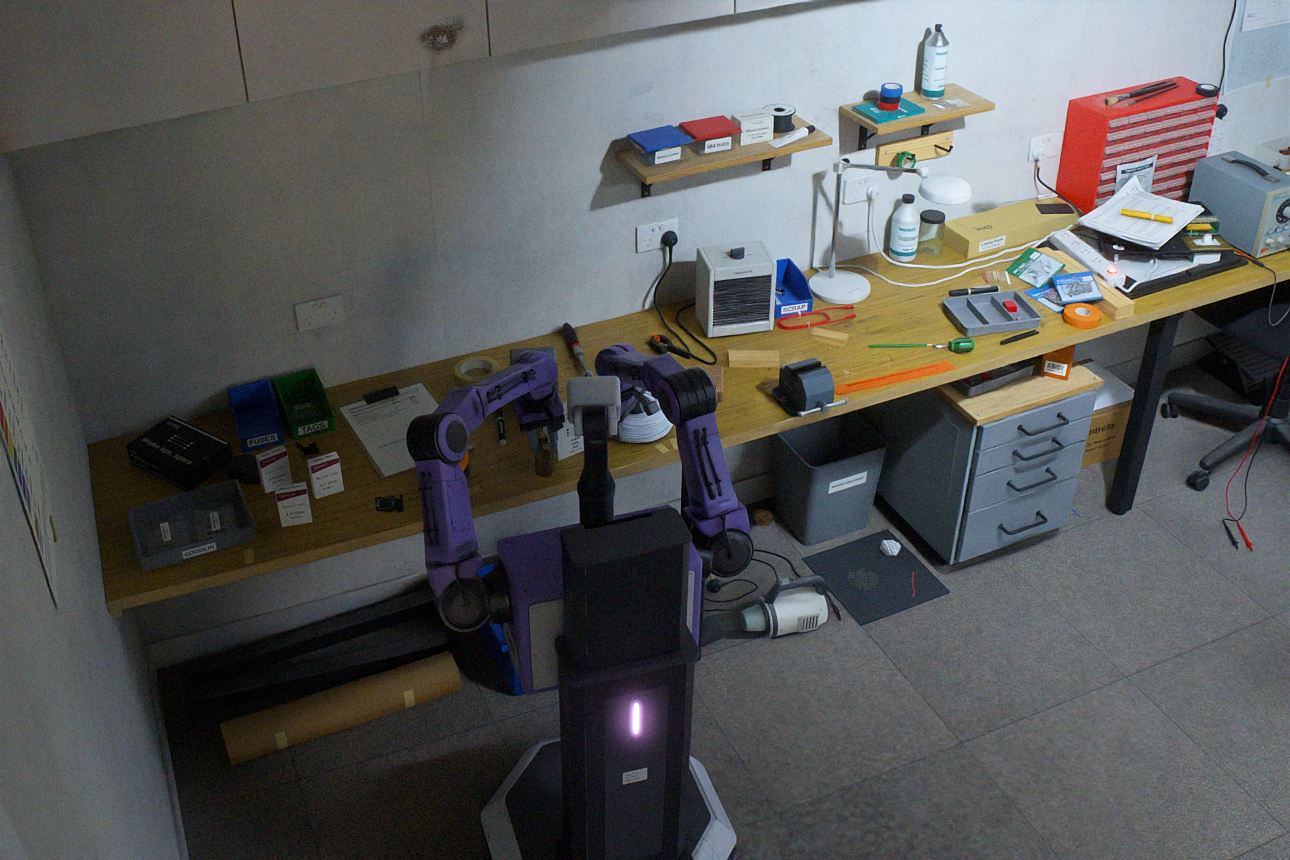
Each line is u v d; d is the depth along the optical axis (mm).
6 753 1077
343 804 2829
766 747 2848
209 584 2472
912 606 3184
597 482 2077
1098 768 2673
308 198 2791
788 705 2950
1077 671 2925
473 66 2764
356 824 2776
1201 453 3581
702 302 3048
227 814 2829
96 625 2138
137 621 3182
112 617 2491
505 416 2850
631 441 2704
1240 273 3063
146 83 2286
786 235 3230
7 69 2199
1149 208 3187
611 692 2052
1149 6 3255
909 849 2560
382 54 2395
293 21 2315
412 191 2859
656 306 3142
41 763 1241
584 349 3065
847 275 3210
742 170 3098
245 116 2663
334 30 2346
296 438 2842
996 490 3108
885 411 3380
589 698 2049
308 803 2839
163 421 2869
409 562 3354
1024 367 3083
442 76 2753
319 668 3132
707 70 2940
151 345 2841
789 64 2999
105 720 1910
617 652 2030
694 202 3098
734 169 3089
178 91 2311
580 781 2161
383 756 2944
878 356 2909
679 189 3068
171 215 2714
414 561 3357
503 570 2200
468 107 2805
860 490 3376
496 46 2455
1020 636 3049
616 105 2911
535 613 2108
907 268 3254
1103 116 3198
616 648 2025
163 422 2866
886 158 3191
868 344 2958
